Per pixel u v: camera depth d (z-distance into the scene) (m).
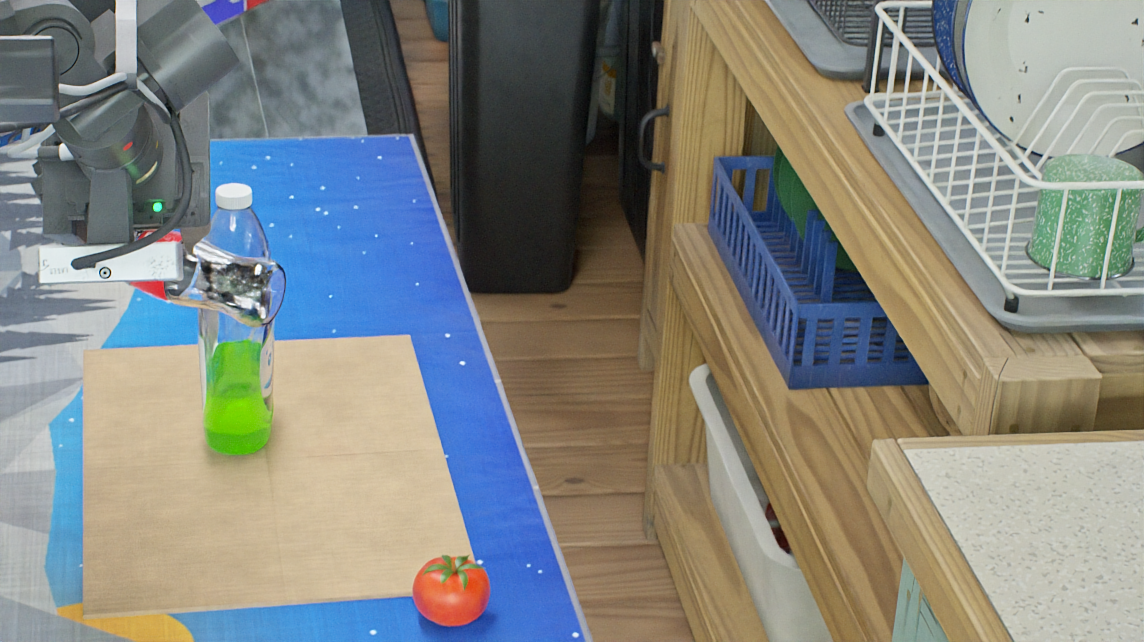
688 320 2.830
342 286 2.103
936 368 1.865
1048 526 1.506
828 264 2.643
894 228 1.977
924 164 2.106
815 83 2.306
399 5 5.236
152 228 1.477
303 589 1.628
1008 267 1.902
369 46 4.949
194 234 1.496
